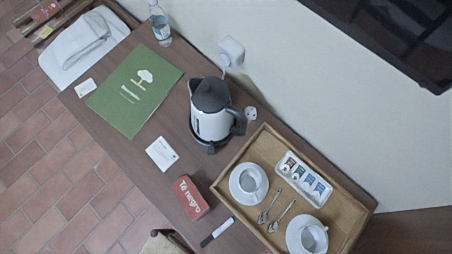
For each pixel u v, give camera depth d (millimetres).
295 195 848
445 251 551
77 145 1701
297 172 865
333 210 832
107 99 967
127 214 1553
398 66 411
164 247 1083
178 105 969
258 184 833
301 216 806
